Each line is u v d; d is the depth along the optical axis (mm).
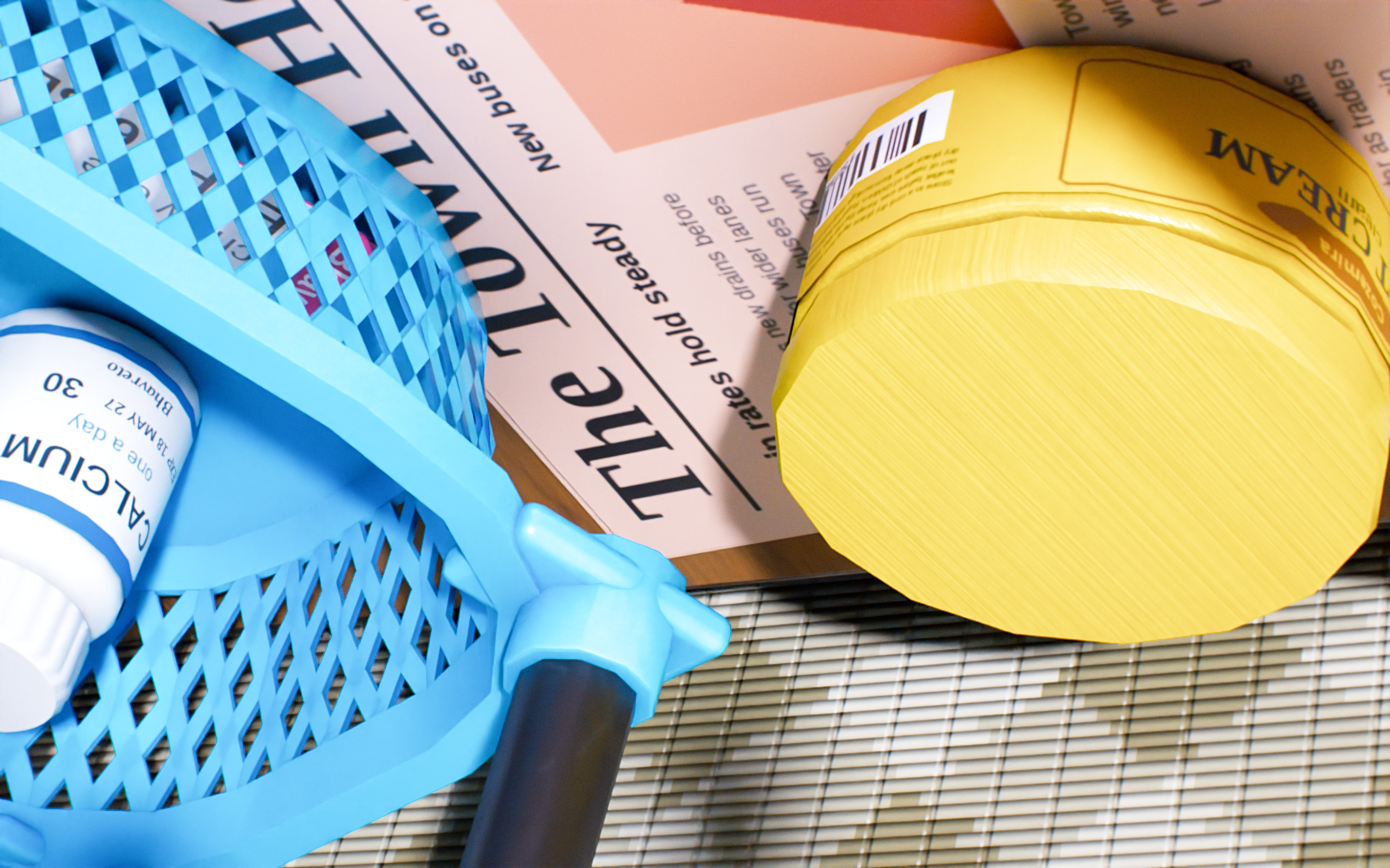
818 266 443
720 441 535
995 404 430
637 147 477
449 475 438
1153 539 448
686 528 558
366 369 431
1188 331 409
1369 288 430
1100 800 547
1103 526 448
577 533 454
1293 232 419
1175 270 407
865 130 454
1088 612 466
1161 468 434
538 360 526
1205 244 414
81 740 582
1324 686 545
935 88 444
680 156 477
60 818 576
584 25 458
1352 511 433
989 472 442
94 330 529
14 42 436
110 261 413
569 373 527
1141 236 409
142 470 522
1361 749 532
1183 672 561
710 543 560
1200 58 438
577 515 564
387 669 526
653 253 497
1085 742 558
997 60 441
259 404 547
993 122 430
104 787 576
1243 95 432
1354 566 562
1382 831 517
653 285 504
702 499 550
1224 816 534
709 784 589
